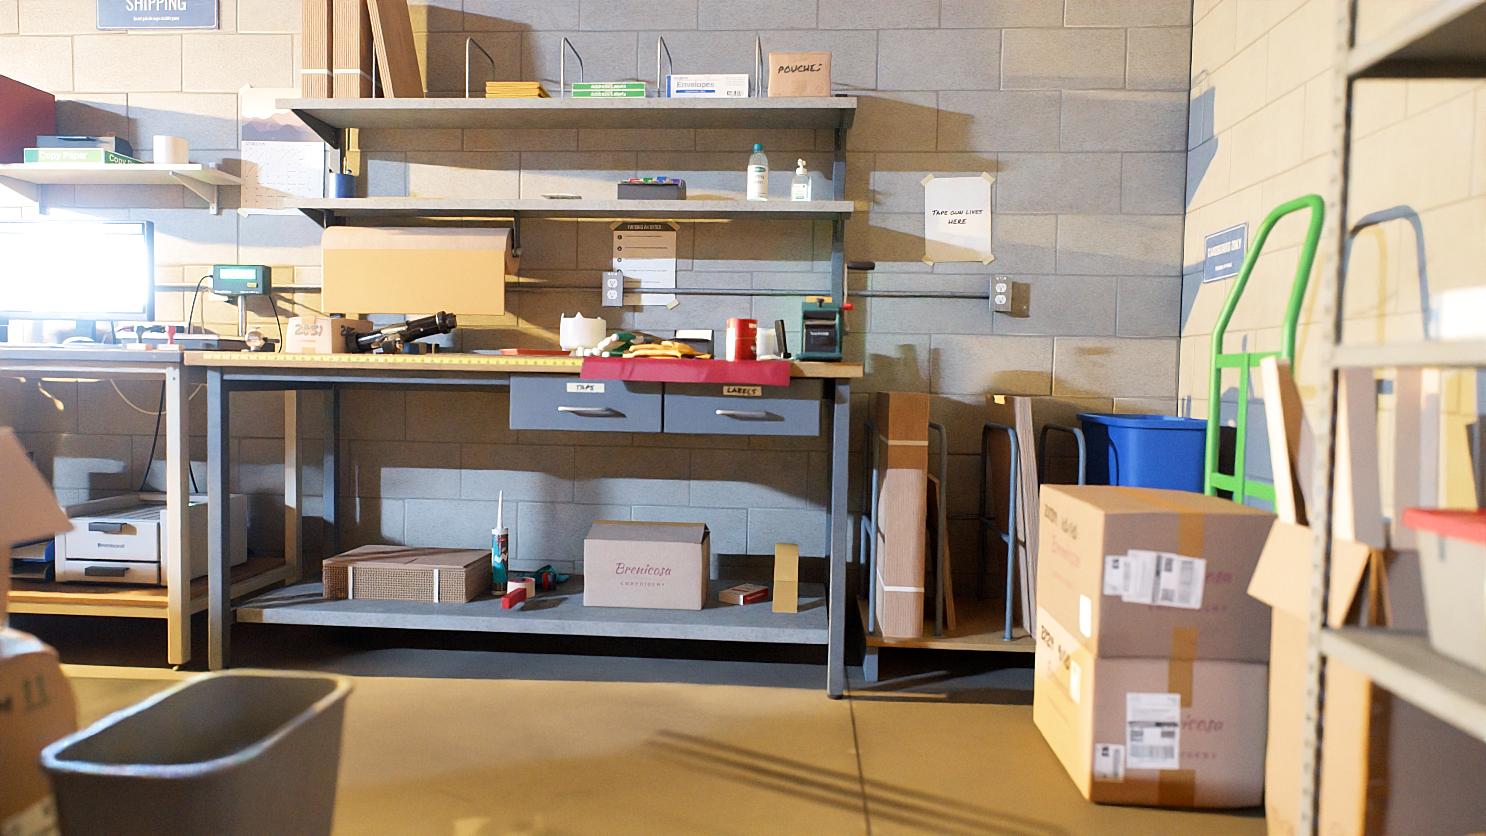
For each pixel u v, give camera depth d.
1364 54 1.294
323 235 3.010
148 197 3.310
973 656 2.900
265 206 3.278
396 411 3.281
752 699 2.475
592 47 3.179
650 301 3.198
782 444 3.191
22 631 2.979
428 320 2.899
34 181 3.279
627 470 3.233
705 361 2.411
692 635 2.570
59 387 3.363
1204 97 2.936
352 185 3.070
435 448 3.278
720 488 3.213
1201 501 2.027
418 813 1.802
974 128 3.103
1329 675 1.550
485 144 3.218
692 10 3.150
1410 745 1.447
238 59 3.267
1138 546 1.856
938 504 2.743
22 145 3.157
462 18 3.207
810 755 2.114
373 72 2.901
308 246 3.278
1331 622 1.476
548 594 2.895
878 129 3.123
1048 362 3.118
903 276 3.140
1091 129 3.076
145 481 3.356
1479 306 1.251
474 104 2.853
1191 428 2.583
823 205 2.832
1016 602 2.875
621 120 3.024
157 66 3.289
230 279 3.076
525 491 3.261
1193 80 3.022
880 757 2.110
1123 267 3.089
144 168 3.044
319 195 3.263
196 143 3.290
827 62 2.795
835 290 3.096
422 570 2.772
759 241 3.168
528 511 3.263
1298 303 1.875
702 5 3.147
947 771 2.041
